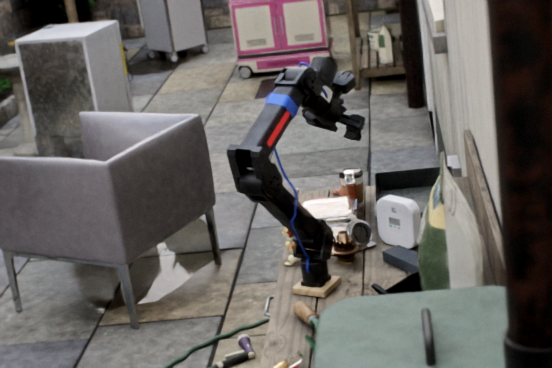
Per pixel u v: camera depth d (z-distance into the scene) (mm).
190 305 4546
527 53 1054
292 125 7039
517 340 1168
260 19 8336
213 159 6536
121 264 4307
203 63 9316
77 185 4254
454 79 3698
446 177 2086
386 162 6045
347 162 6135
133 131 4779
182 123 4592
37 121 6564
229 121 7343
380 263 2554
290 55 8396
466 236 1967
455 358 1548
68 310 4664
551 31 1058
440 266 1979
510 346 1171
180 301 4600
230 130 7117
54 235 4415
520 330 1159
